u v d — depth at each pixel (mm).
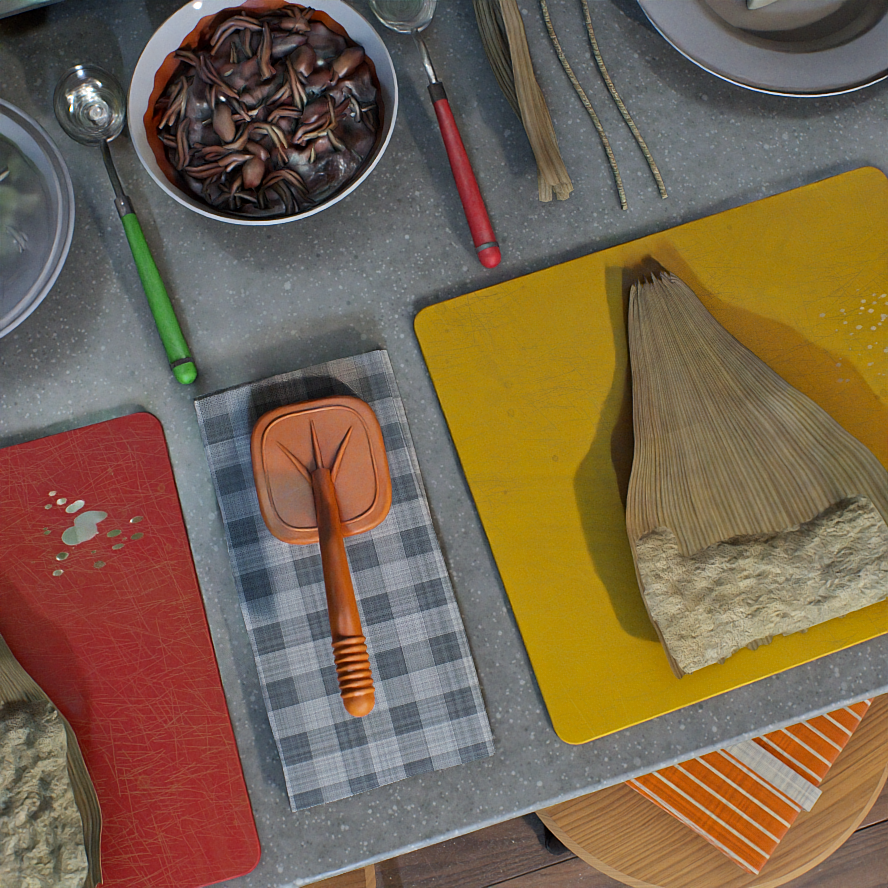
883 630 640
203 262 687
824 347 675
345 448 644
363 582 637
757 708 635
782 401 657
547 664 636
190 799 619
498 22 706
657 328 671
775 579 641
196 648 636
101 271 686
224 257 688
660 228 694
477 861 1510
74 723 627
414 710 623
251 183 644
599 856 896
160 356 675
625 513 653
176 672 633
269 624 632
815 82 694
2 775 615
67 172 699
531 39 720
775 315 679
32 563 645
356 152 652
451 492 659
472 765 628
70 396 670
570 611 642
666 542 641
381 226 693
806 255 687
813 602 639
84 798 600
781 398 657
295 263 688
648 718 630
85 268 686
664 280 675
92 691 631
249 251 689
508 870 1508
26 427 666
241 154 645
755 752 879
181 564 646
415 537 642
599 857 896
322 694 624
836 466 649
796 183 700
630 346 669
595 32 721
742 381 665
